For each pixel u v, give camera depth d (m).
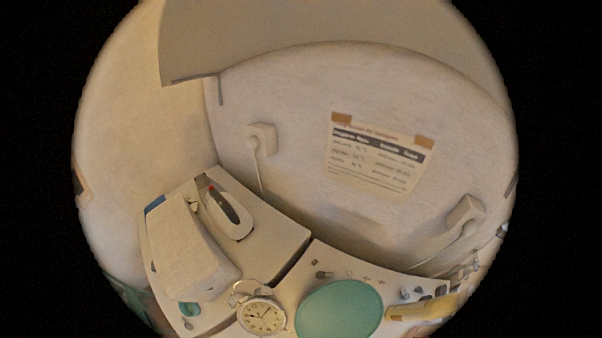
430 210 0.156
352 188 0.269
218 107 0.486
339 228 0.358
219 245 0.276
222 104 0.450
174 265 0.100
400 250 0.238
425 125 0.126
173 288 0.061
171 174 0.515
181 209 0.210
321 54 0.176
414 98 0.122
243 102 0.363
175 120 0.462
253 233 0.329
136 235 0.259
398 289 0.133
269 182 0.478
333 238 0.405
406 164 0.171
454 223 0.090
